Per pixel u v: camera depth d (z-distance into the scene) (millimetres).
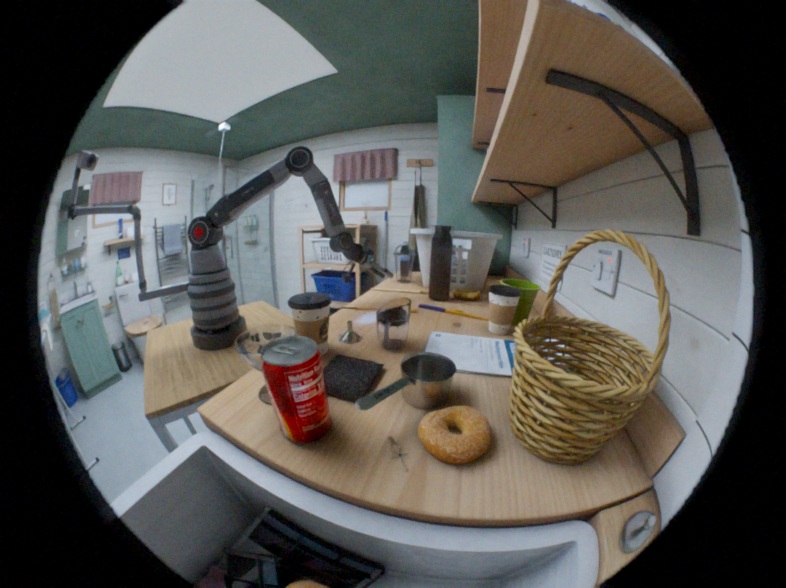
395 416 284
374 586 152
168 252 1782
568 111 181
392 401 314
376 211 2318
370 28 687
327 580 143
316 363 216
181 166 1754
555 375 164
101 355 813
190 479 154
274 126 1815
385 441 240
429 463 208
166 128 1082
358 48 860
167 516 84
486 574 134
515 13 192
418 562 143
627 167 233
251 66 838
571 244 503
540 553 98
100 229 903
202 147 1812
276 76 1036
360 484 180
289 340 245
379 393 259
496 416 274
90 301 729
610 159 261
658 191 169
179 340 552
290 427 211
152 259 1647
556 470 169
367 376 350
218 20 308
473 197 1043
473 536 128
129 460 445
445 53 886
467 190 1241
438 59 956
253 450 198
